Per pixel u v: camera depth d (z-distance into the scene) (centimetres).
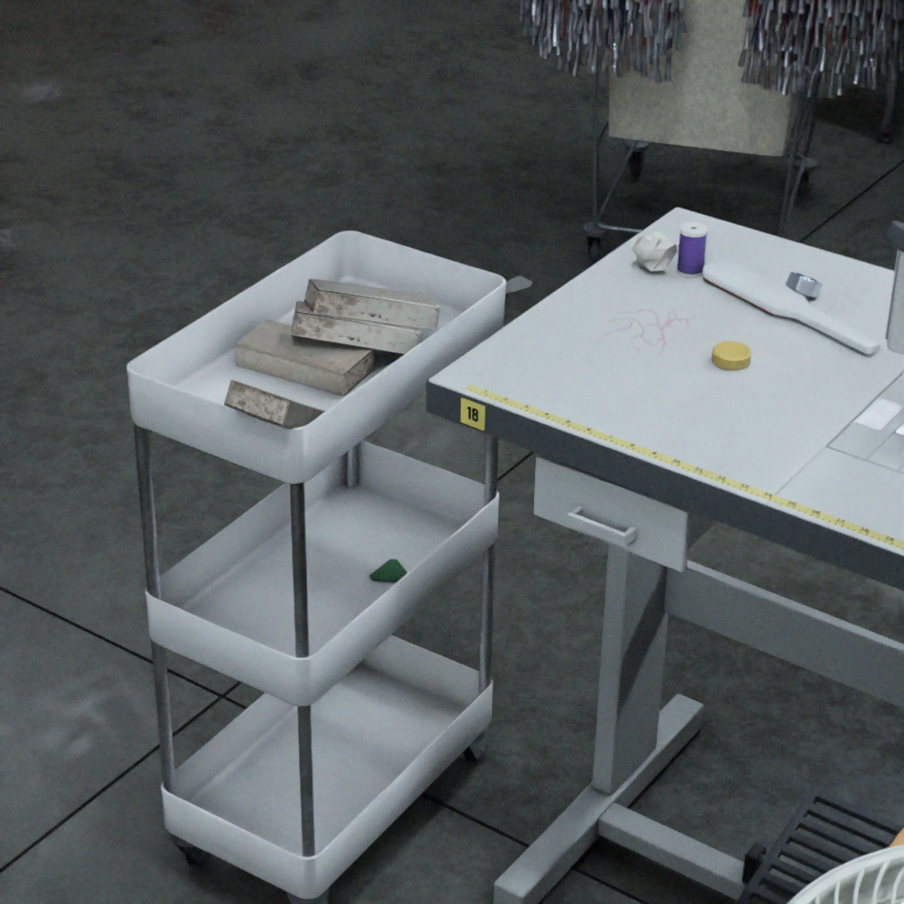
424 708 273.1
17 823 263.9
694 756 277.1
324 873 241.9
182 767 252.6
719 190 434.4
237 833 243.7
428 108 470.7
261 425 208.9
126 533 320.8
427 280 243.4
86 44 502.4
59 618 302.6
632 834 256.7
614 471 202.2
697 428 204.6
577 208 425.6
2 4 525.9
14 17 517.8
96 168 439.3
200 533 321.1
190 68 489.8
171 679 289.7
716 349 215.5
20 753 275.6
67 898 252.5
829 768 275.4
